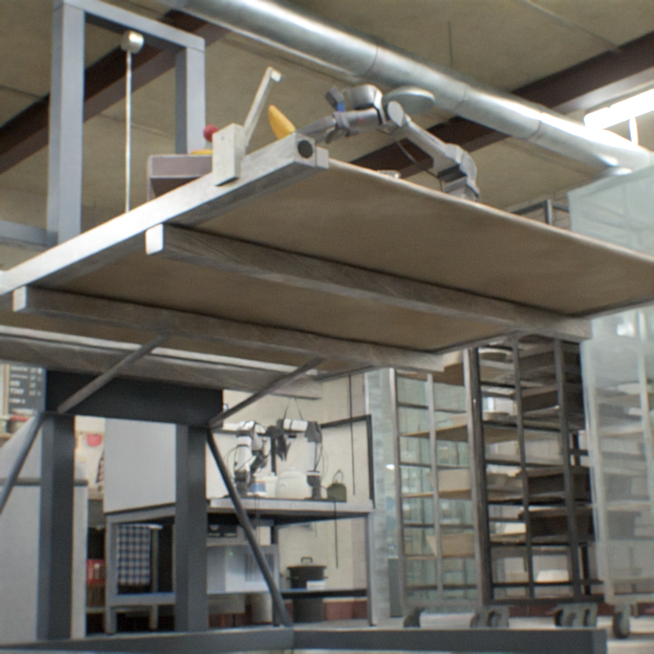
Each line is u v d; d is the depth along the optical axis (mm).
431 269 2471
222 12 4685
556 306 2831
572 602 4253
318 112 6804
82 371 3129
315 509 6691
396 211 2089
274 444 7143
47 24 5668
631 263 2476
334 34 5042
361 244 2278
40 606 3030
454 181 3109
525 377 4733
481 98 5701
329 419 9468
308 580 8600
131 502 6695
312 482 6865
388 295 2450
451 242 2285
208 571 6989
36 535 3965
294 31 4903
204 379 3377
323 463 6826
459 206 2084
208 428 3475
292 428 7024
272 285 2554
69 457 3118
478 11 5683
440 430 4962
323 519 7323
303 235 2209
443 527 5190
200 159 2613
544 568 7922
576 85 6345
